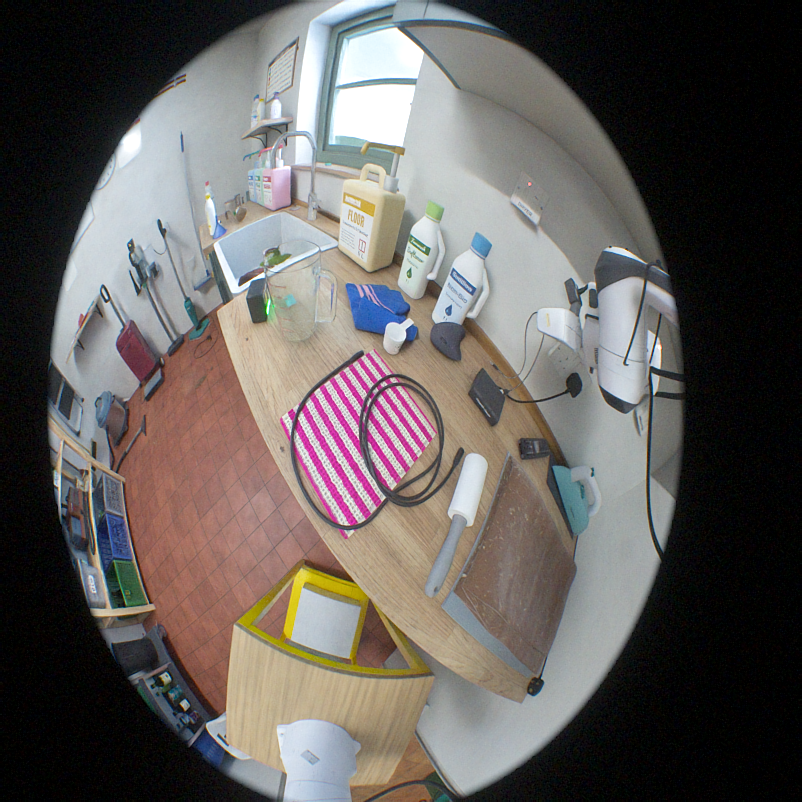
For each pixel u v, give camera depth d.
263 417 0.308
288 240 0.832
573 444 0.342
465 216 0.368
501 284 0.392
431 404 0.385
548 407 0.403
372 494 0.290
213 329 1.454
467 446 0.360
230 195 0.960
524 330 0.393
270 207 0.752
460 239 0.420
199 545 0.753
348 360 0.380
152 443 0.863
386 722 0.127
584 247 0.137
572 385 0.277
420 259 0.439
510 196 0.240
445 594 0.235
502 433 0.395
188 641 0.369
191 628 0.442
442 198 0.384
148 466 0.778
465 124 0.190
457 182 0.323
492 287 0.419
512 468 0.318
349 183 0.395
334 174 0.555
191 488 0.884
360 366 0.387
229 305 0.405
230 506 0.936
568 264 0.200
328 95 0.372
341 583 0.797
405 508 0.292
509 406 0.440
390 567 0.249
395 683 0.182
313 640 0.567
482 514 0.304
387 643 0.766
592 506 0.236
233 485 0.995
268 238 0.801
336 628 0.618
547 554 0.243
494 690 0.116
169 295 0.981
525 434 0.413
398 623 0.209
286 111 0.416
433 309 0.534
